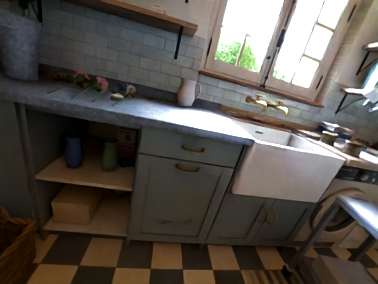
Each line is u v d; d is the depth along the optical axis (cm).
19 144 69.1
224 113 131.2
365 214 73.2
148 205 91.3
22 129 68.7
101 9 97.9
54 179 80.2
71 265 87.4
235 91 133.2
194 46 117.0
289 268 106.1
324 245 138.1
